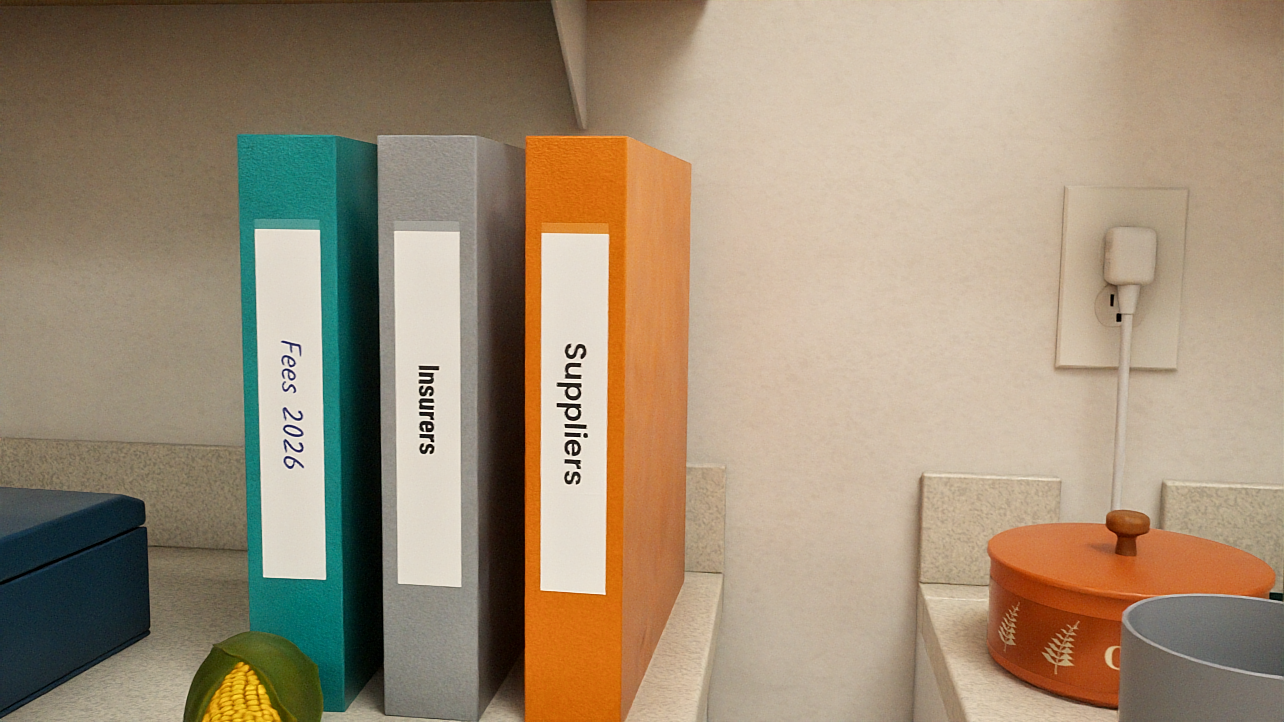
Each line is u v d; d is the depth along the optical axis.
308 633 0.618
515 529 0.685
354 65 0.881
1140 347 0.831
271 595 0.618
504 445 0.653
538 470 0.594
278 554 0.614
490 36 0.867
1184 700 0.423
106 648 0.690
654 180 0.658
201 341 0.920
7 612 0.610
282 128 0.893
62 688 0.649
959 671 0.691
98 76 0.906
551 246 0.580
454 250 0.585
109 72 0.904
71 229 0.922
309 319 0.599
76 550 0.662
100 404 0.935
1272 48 0.804
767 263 0.861
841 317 0.859
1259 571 0.665
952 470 0.862
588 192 0.575
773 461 0.877
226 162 0.901
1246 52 0.807
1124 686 0.455
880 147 0.842
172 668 0.680
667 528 0.757
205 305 0.916
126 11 0.897
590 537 0.593
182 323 0.920
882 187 0.845
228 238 0.908
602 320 0.580
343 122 0.887
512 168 0.654
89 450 0.926
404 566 0.607
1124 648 0.456
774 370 0.869
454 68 0.872
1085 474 0.851
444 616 0.608
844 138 0.845
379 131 0.884
